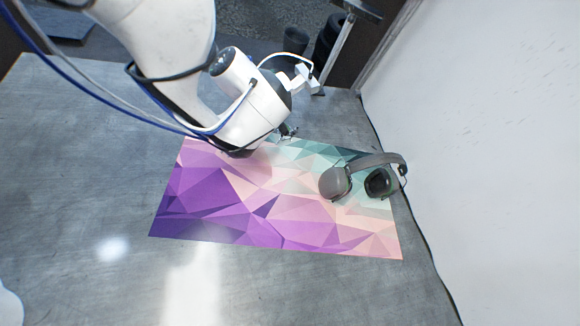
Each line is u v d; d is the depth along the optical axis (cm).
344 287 52.3
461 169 56.0
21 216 42.4
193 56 22.9
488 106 50.0
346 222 61.6
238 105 35.7
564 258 38.3
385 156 49.9
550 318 40.5
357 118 87.6
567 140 38.2
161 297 42.0
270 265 50.3
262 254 51.1
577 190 37.4
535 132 42.5
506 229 47.1
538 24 41.5
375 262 57.8
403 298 54.8
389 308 52.6
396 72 75.3
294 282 49.9
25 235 41.1
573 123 37.6
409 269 59.4
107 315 38.6
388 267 58.0
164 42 20.2
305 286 50.1
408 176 72.2
